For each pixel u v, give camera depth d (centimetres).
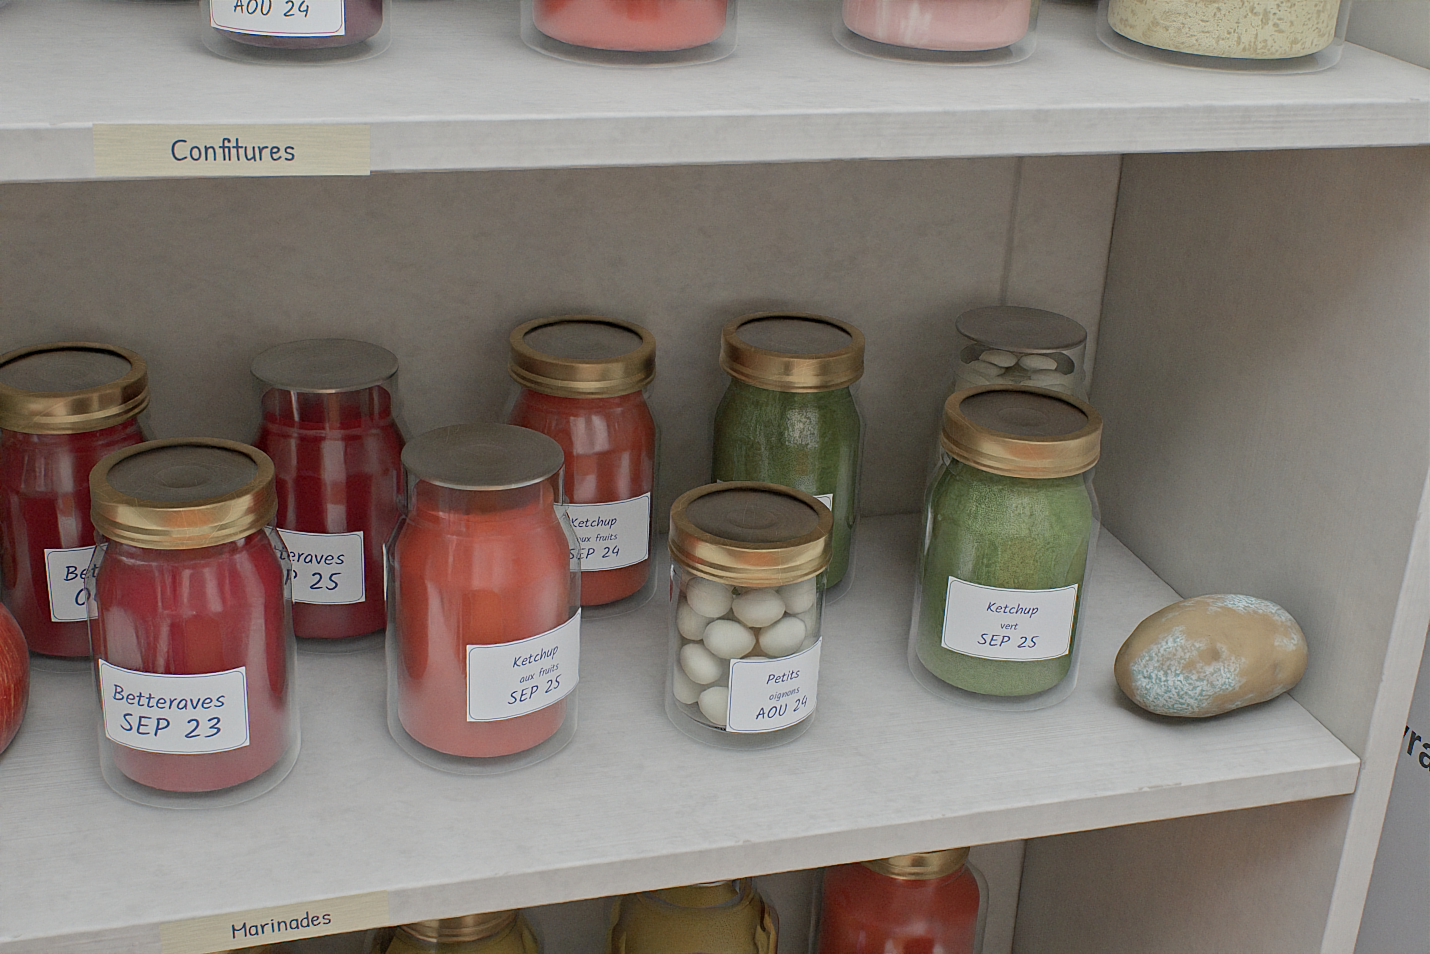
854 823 78.5
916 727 85.8
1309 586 88.2
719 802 79.5
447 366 96.0
